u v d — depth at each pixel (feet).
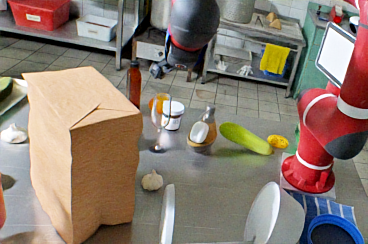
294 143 4.887
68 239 2.713
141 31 10.647
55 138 2.485
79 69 2.865
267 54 10.585
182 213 3.347
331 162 4.098
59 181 2.564
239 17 10.503
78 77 2.755
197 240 3.142
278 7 12.062
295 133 4.799
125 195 2.914
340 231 3.697
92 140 2.475
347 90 2.848
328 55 3.735
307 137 3.885
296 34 11.339
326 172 4.057
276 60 10.737
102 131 2.510
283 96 11.903
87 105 2.482
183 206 3.421
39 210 2.928
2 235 2.694
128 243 2.917
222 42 12.386
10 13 9.961
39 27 9.590
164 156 3.942
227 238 3.251
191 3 2.167
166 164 3.843
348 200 4.185
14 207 2.897
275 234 2.918
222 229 3.321
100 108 2.504
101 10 11.187
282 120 10.527
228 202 3.628
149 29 10.220
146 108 4.617
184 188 3.622
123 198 2.913
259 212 3.292
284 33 11.064
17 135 3.447
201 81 11.184
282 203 3.011
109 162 2.658
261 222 3.164
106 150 2.600
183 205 3.432
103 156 2.613
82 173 2.489
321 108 3.307
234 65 11.568
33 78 2.560
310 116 3.358
